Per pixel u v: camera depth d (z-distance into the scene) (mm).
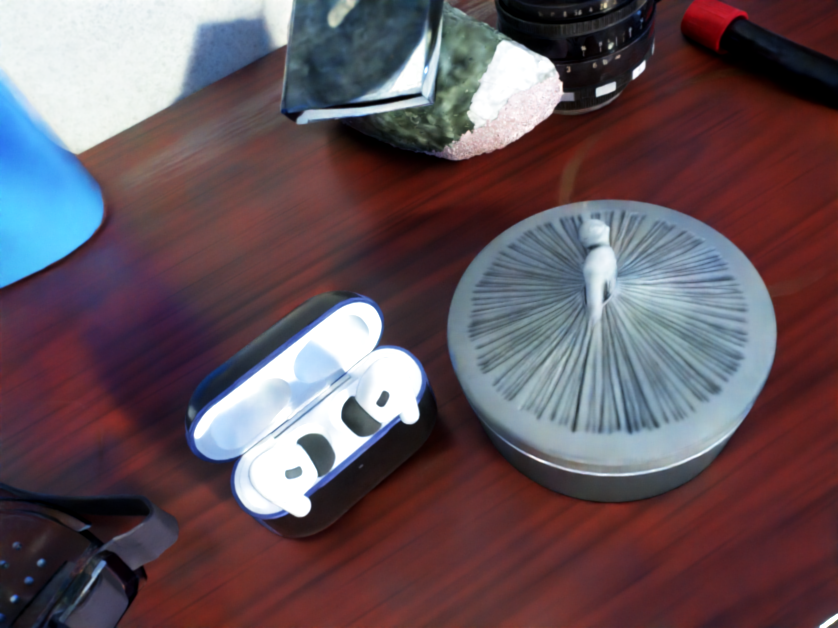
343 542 196
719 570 169
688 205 236
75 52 330
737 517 175
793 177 233
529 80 230
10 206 270
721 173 241
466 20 239
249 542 202
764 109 254
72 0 314
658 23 298
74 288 287
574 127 272
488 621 175
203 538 207
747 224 226
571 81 249
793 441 183
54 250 292
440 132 245
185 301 267
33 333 277
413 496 199
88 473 231
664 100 269
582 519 184
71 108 347
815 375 191
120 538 174
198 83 370
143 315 268
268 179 299
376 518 198
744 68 268
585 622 169
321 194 285
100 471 230
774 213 226
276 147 311
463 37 238
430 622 178
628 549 177
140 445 232
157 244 291
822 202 224
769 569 166
